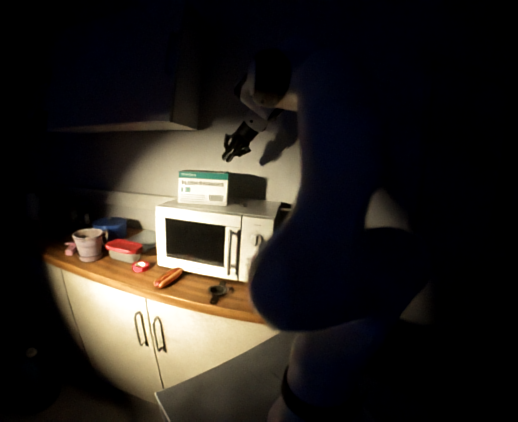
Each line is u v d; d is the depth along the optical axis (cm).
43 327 96.9
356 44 97.0
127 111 89.5
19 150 143.4
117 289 75.8
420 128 100.6
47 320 93.9
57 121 96.5
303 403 25.7
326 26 97.2
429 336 123.2
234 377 43.0
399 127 102.5
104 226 105.8
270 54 31.7
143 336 80.1
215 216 81.3
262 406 36.3
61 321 90.6
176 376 82.6
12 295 98.5
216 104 113.8
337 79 23.6
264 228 79.5
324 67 24.5
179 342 77.3
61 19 114.7
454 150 100.7
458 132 98.3
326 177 22.9
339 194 21.6
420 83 95.7
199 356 77.4
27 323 101.3
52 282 85.0
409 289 22.7
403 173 106.6
